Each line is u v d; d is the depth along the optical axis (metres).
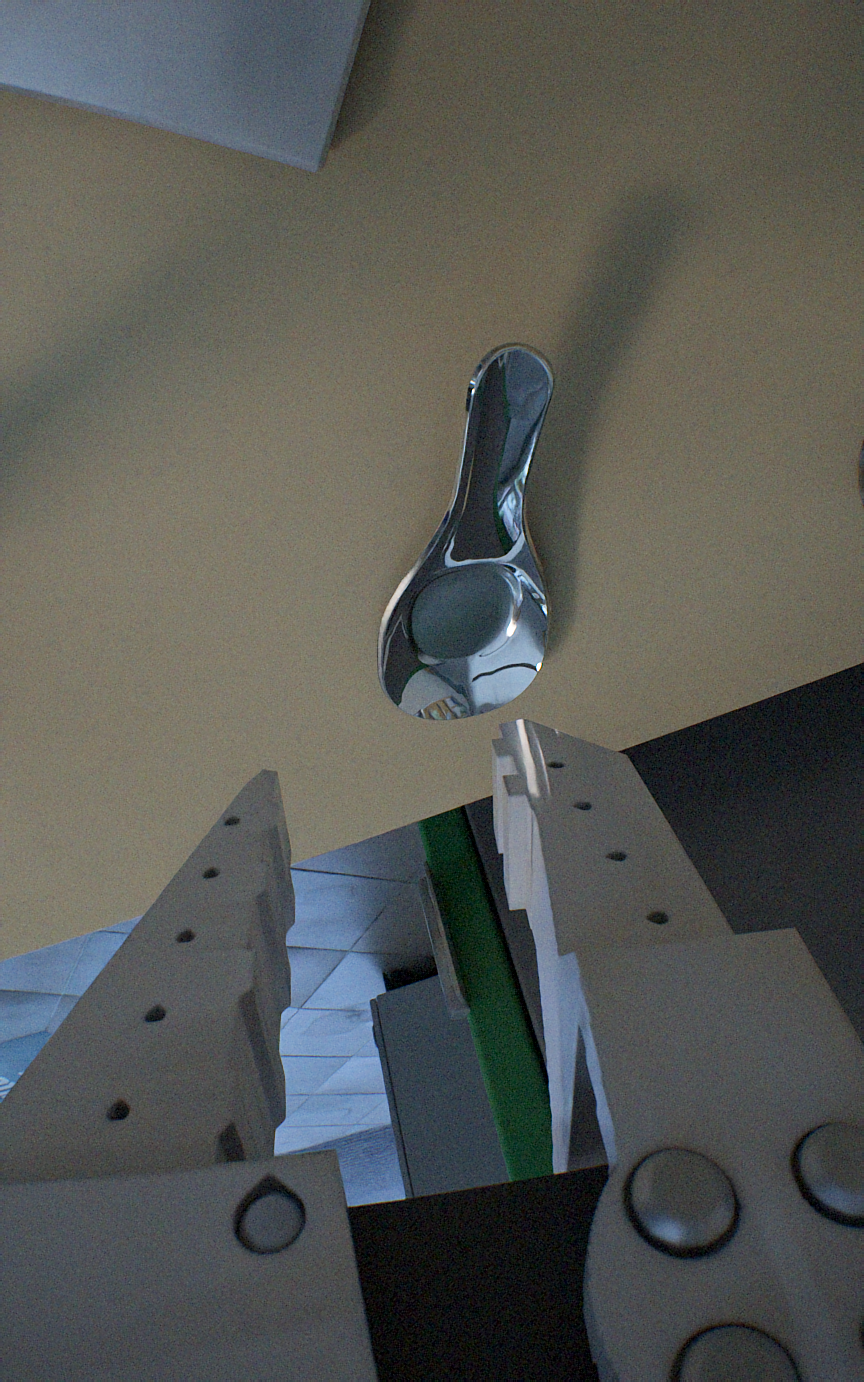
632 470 0.178
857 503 0.199
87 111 0.112
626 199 0.137
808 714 0.285
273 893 0.089
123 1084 0.062
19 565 0.162
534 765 0.102
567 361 0.157
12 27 0.096
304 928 1.994
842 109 0.132
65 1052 0.065
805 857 0.251
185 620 0.180
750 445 0.180
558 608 0.202
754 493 0.190
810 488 0.192
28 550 0.160
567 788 0.097
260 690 0.200
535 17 0.115
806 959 0.056
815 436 0.182
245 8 0.101
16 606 0.168
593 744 0.106
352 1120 3.091
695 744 0.290
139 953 0.076
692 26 0.119
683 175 0.136
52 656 0.179
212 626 0.183
